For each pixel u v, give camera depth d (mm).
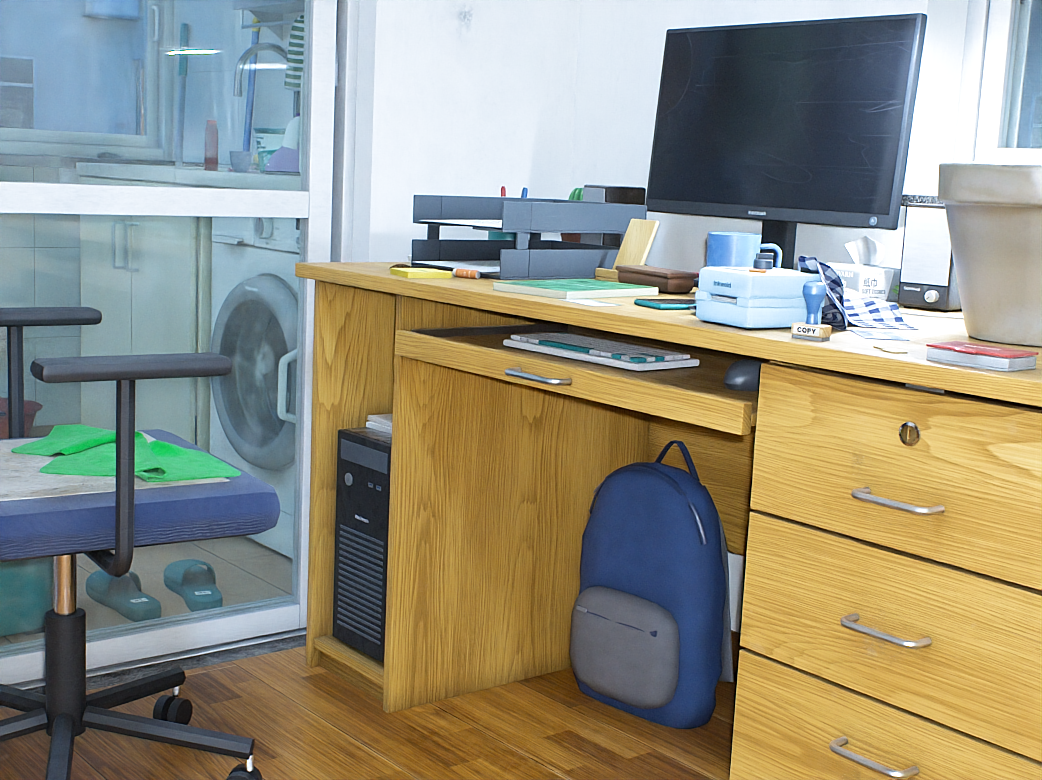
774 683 1687
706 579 2343
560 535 2587
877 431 1547
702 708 2387
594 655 2445
